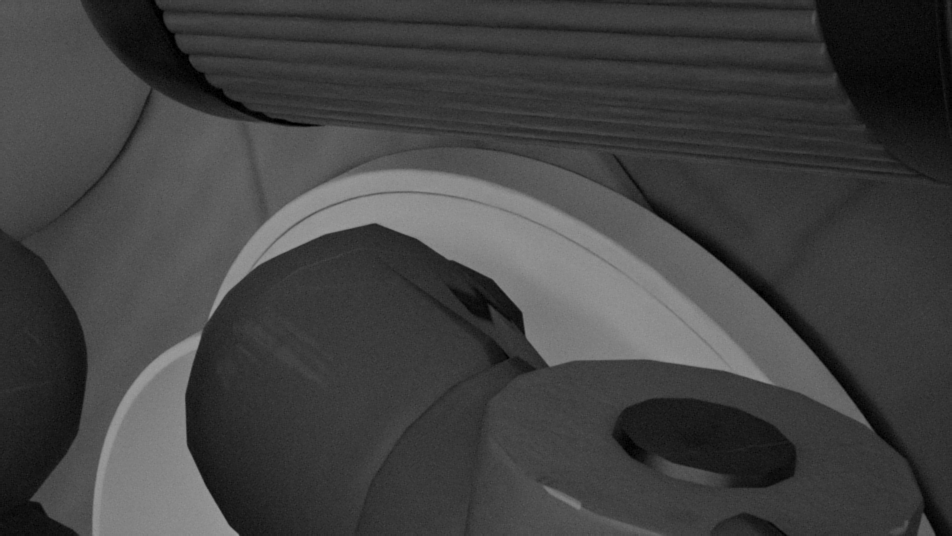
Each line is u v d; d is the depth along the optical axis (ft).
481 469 0.348
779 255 0.871
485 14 0.666
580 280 0.891
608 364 0.375
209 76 0.802
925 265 0.827
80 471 1.230
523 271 0.903
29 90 1.007
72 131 1.051
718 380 0.376
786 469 0.348
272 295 0.404
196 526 1.077
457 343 0.382
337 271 0.403
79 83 1.027
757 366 0.849
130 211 1.119
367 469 0.375
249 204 1.056
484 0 0.666
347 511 0.377
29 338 0.377
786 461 0.349
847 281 0.854
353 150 0.996
